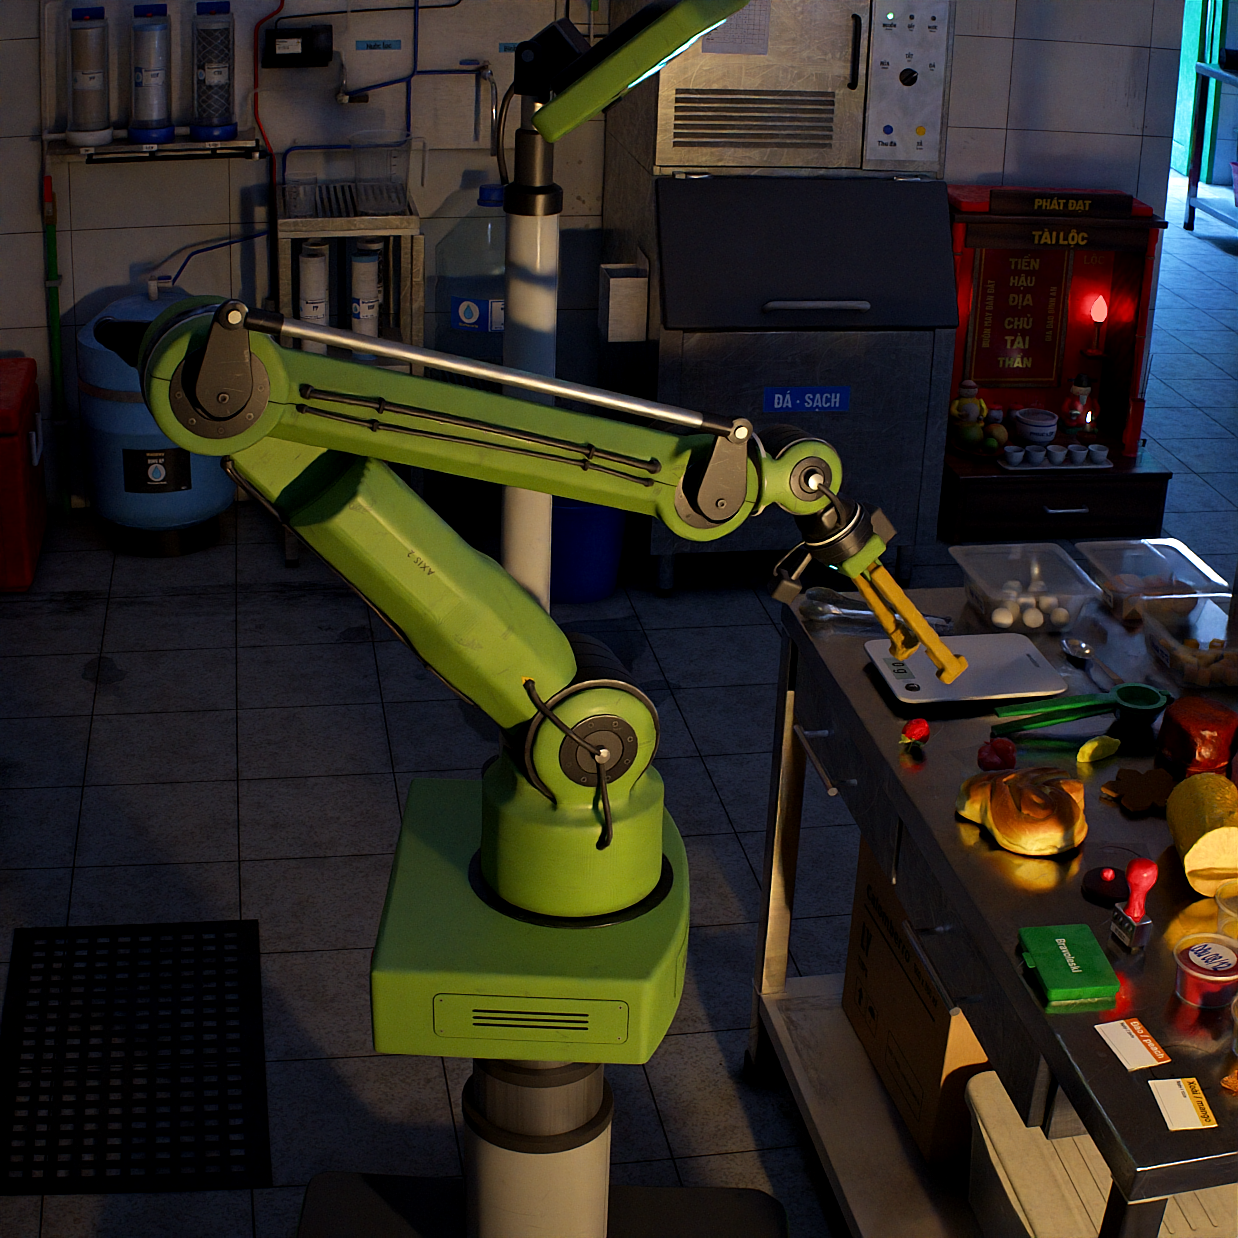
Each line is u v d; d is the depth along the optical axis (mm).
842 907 3362
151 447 4500
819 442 1813
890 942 2582
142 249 4710
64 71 4475
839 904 3371
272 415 1604
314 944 3191
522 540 2004
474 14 4614
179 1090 2799
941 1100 2424
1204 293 7548
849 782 2322
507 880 1877
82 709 3924
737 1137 2774
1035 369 5248
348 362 1642
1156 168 5115
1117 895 1918
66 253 4675
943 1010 2395
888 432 4442
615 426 1746
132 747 3786
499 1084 1991
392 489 1690
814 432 4408
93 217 4652
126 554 4681
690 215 4234
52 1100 2757
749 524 4472
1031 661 2399
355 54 4601
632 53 1676
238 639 4264
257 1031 2952
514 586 1774
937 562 4823
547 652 1790
